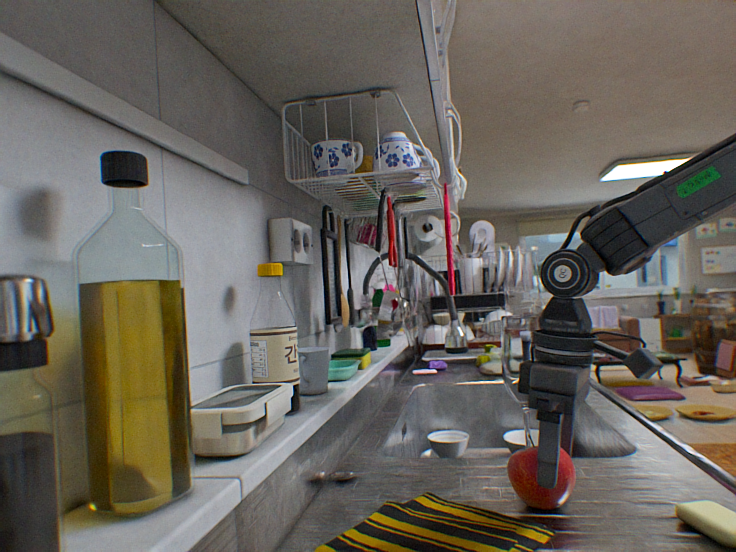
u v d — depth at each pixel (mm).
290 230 825
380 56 707
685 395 4806
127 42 500
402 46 682
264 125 846
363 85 800
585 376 579
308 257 912
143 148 515
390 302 823
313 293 1061
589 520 553
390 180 905
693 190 490
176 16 580
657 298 7656
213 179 658
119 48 487
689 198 492
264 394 592
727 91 3339
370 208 1152
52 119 400
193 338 586
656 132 4171
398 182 905
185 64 606
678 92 3305
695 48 2685
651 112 3667
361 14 599
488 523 549
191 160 602
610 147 4549
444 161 1285
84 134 434
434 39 664
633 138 4306
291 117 920
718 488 616
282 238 827
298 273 973
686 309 7585
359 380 939
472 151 4411
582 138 4216
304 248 928
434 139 1103
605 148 4573
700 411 4106
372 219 1350
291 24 612
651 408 4261
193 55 626
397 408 1157
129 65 501
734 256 7461
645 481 651
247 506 469
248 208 761
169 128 544
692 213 491
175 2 554
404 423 1156
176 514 371
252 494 481
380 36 652
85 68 440
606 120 3787
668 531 518
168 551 333
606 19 2335
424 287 2012
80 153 428
